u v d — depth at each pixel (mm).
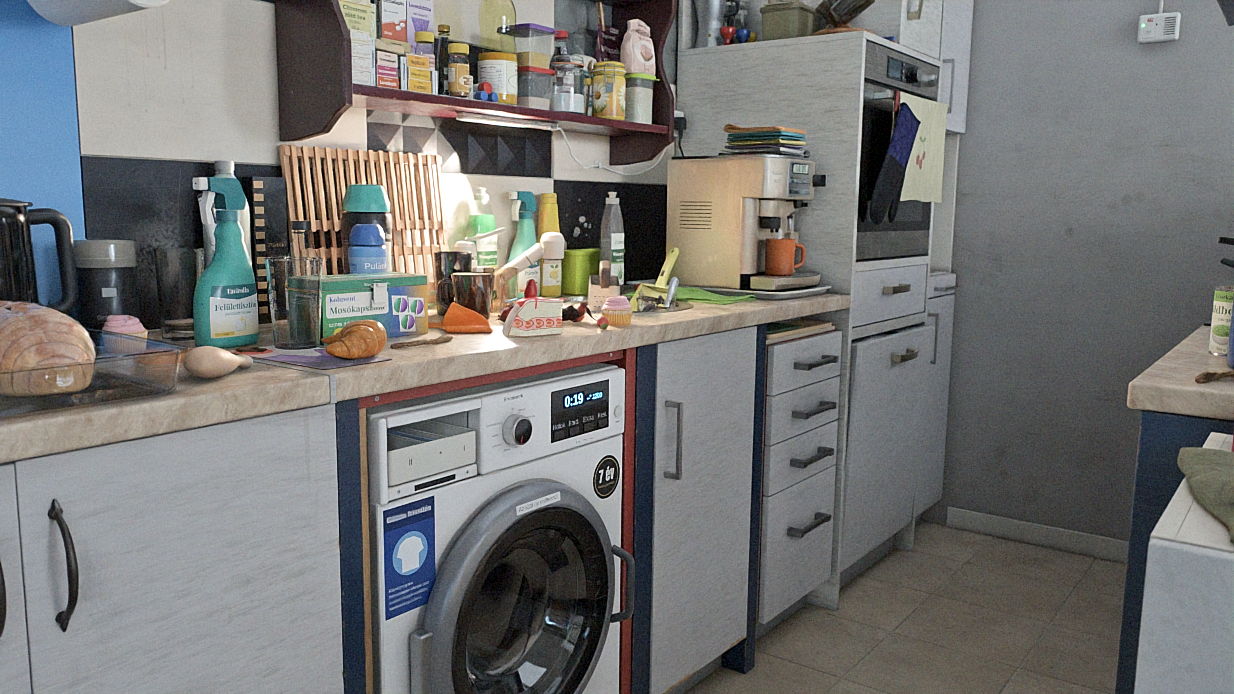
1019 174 3233
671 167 2572
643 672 1988
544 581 1930
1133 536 1318
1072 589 2932
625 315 1843
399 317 1643
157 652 1125
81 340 1106
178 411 1098
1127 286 3072
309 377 1246
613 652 1899
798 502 2513
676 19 2867
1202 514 883
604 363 1873
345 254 1831
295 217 1830
